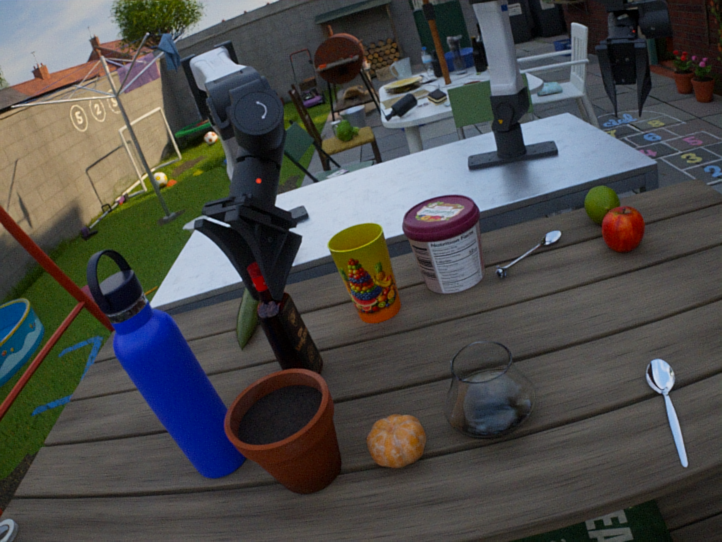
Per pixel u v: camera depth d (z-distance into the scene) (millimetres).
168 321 481
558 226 805
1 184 4570
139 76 4755
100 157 6667
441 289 734
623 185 872
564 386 512
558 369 537
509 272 734
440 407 546
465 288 727
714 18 3229
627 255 675
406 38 9062
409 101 2366
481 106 2141
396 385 600
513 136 1019
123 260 469
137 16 29156
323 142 3620
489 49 937
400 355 646
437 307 714
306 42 9107
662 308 558
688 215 708
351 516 451
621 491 380
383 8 8783
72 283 1613
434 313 703
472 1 887
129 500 538
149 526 495
